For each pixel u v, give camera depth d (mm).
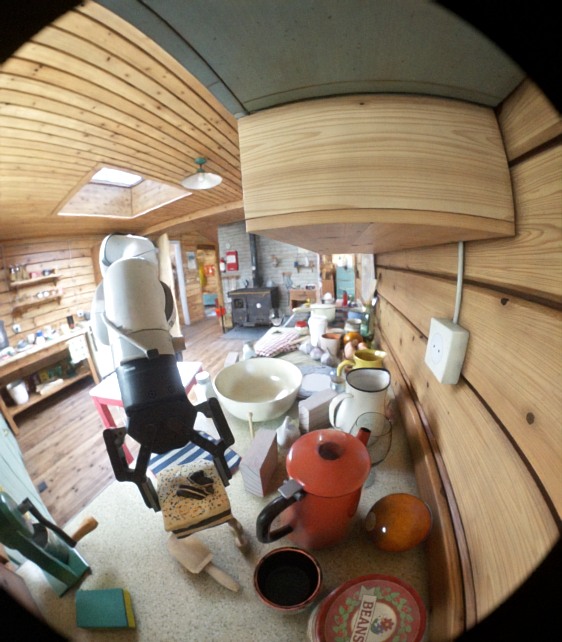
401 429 403
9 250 1415
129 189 2217
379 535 164
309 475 184
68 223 1791
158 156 1127
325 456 258
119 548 182
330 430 246
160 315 228
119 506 259
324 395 444
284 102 150
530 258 94
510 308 129
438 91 84
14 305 1571
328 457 257
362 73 94
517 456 90
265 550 208
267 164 181
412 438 337
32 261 1746
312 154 163
